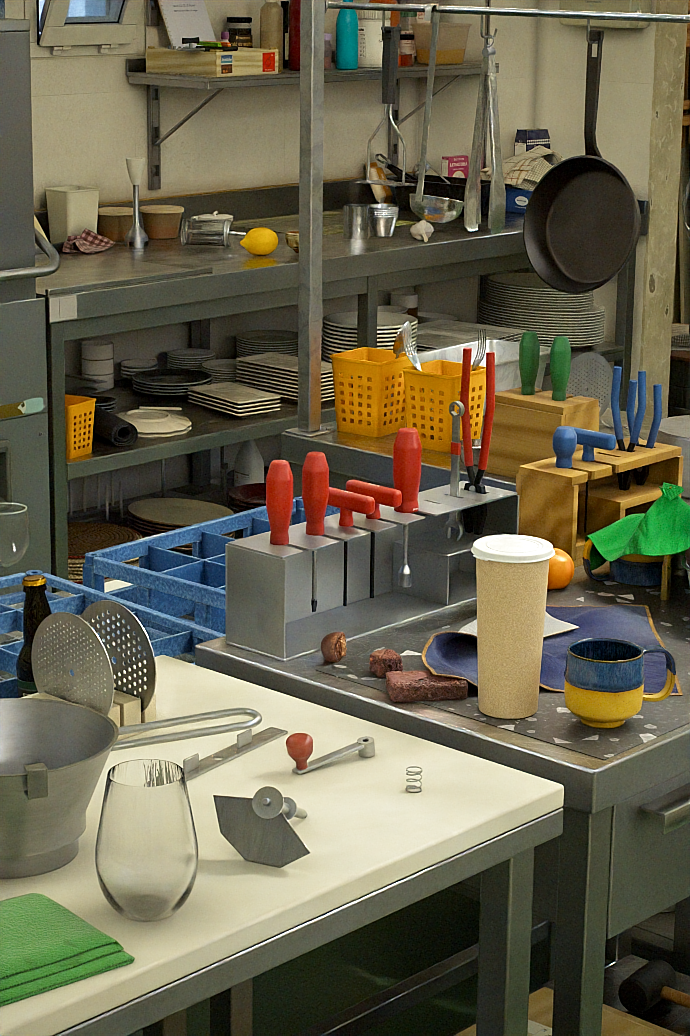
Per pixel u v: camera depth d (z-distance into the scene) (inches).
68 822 78.93
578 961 92.58
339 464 146.81
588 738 93.07
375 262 231.83
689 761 94.80
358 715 98.22
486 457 113.07
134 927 74.91
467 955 132.28
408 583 110.72
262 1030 141.75
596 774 89.64
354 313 247.45
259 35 253.82
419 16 267.78
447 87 266.66
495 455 138.73
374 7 142.23
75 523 230.82
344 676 100.50
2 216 194.71
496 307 268.66
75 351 241.94
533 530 119.58
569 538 117.98
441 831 83.29
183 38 231.62
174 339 252.63
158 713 95.55
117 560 133.21
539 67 274.68
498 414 137.97
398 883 81.19
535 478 118.85
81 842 81.87
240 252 229.56
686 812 93.71
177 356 246.22
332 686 99.27
